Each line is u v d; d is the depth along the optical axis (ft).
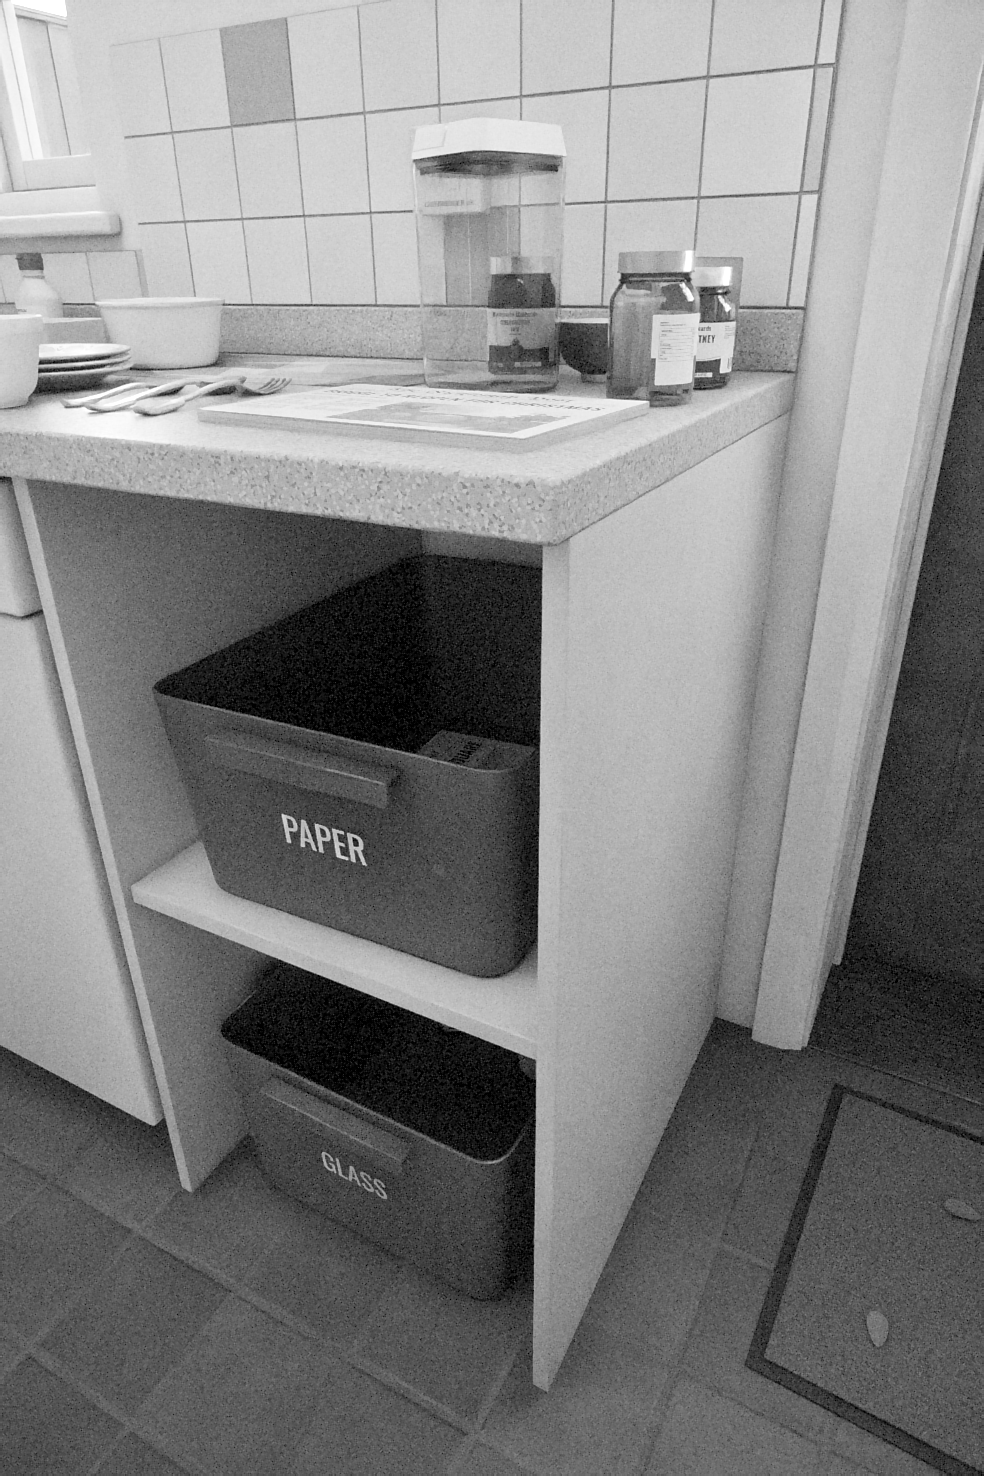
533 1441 2.901
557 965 2.227
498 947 2.572
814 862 3.867
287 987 3.713
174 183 4.068
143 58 3.895
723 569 2.863
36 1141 3.929
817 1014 4.511
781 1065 4.248
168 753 3.095
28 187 5.269
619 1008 2.825
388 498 1.821
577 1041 2.494
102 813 2.905
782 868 3.942
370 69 3.464
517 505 1.693
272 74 3.654
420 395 2.509
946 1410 2.946
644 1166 3.697
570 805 2.065
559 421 2.055
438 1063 4.262
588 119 3.180
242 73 3.712
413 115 3.457
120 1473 2.838
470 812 2.328
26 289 4.326
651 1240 3.494
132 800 2.997
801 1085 4.143
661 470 2.131
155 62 3.876
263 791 2.666
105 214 4.238
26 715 2.822
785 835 3.873
